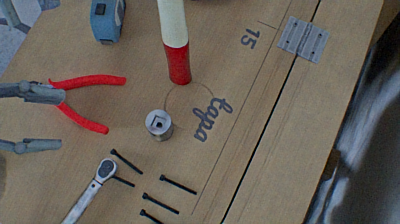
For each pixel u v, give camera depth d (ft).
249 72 2.133
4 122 2.044
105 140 2.022
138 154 2.003
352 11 2.250
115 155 2.001
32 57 2.152
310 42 2.179
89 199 1.873
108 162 1.923
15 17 1.813
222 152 2.010
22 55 2.156
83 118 1.992
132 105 2.076
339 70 2.143
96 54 2.158
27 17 5.257
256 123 2.054
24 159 1.988
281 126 2.051
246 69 2.138
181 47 1.723
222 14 2.231
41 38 2.186
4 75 2.121
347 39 2.197
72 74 2.124
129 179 1.967
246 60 2.153
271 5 2.251
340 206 3.401
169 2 1.418
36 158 1.991
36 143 1.701
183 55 1.797
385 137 2.991
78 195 1.941
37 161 1.987
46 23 2.213
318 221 3.949
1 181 1.953
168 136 1.989
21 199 1.929
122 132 2.035
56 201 1.930
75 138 2.024
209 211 1.926
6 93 1.716
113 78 2.059
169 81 2.115
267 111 2.072
